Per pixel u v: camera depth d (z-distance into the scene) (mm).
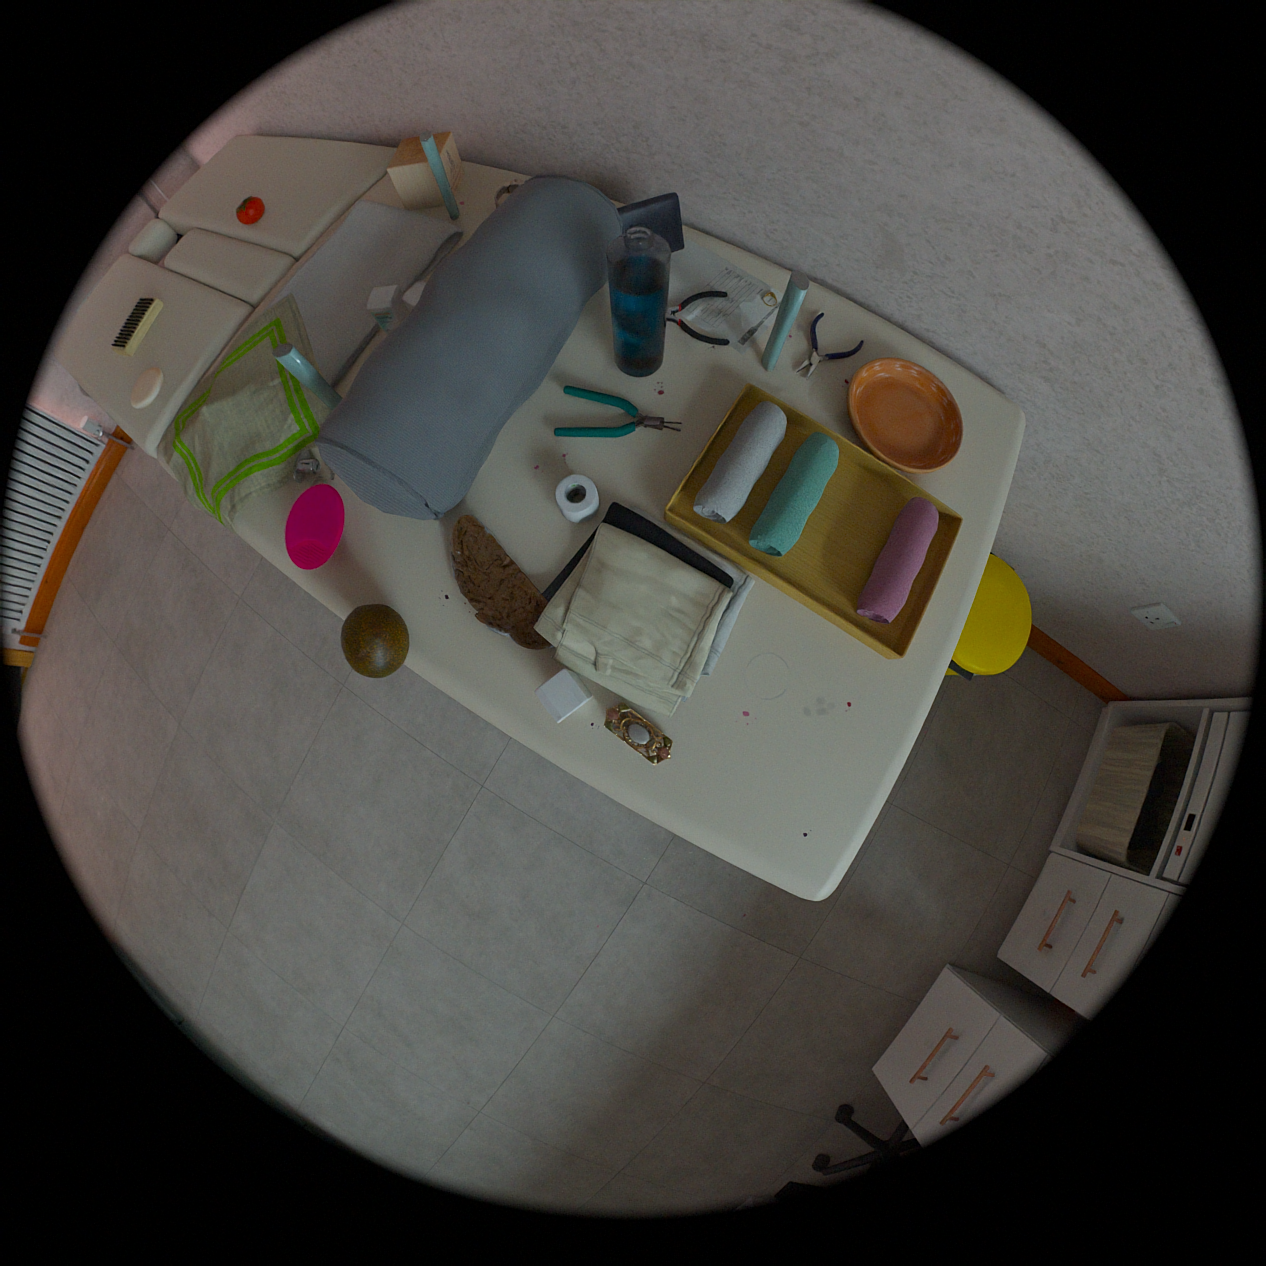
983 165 355
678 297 602
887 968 1027
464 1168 903
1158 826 937
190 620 1226
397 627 471
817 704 507
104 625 1228
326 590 540
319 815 1125
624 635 495
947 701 1157
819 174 482
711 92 440
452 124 639
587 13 385
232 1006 998
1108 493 616
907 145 387
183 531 1281
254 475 542
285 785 1139
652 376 580
